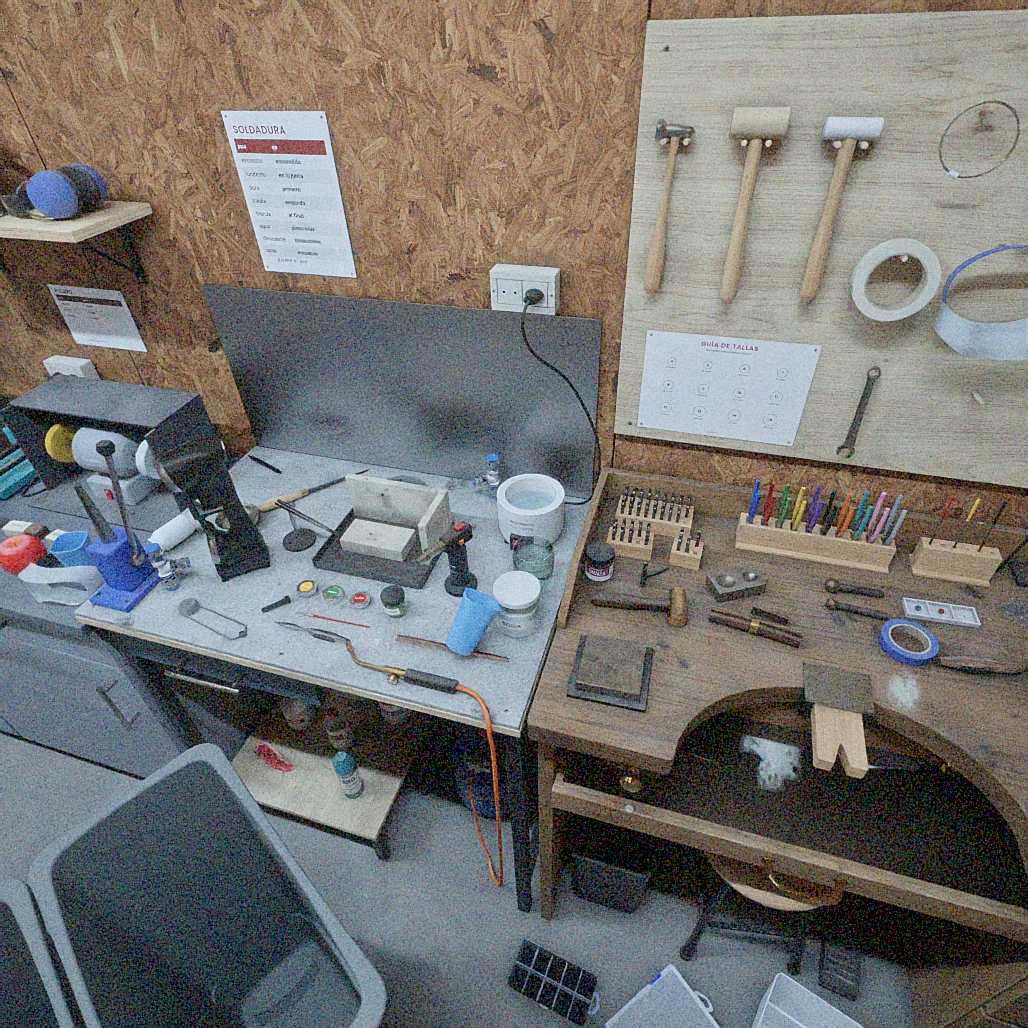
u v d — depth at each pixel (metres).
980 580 1.168
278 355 1.437
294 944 1.441
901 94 0.832
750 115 0.862
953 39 0.786
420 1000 1.472
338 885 1.668
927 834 1.075
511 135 1.018
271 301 1.350
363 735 1.813
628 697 0.993
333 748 1.786
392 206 1.149
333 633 1.147
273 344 1.421
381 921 1.600
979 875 1.024
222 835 1.125
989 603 1.133
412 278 1.226
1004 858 1.042
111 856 0.973
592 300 1.148
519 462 1.423
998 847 1.056
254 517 1.409
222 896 1.201
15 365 1.743
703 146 0.934
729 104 0.893
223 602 1.227
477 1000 1.468
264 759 1.757
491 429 1.389
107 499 1.557
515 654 1.108
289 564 1.302
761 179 0.938
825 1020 1.343
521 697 1.041
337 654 1.121
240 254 1.307
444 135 1.047
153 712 1.486
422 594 1.225
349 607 1.206
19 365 1.738
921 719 0.963
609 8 0.881
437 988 1.489
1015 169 0.845
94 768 1.946
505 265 1.145
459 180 1.085
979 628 1.091
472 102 1.005
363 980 0.771
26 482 1.625
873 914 1.574
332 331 1.352
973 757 0.915
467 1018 1.443
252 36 1.040
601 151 0.994
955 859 1.044
